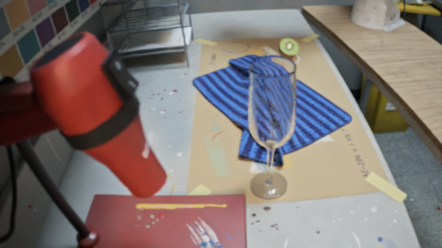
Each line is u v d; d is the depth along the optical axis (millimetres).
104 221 430
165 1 1582
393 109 1661
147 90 729
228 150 549
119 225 424
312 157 517
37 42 480
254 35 927
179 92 709
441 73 675
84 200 483
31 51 463
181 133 597
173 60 838
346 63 1911
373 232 390
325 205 439
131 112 237
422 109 567
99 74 209
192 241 398
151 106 676
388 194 436
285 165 510
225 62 800
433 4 1418
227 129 593
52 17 524
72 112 207
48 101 202
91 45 207
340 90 665
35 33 471
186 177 509
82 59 199
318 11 1041
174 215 433
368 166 487
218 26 1008
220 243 392
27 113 235
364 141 534
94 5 716
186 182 501
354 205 432
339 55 1875
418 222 1283
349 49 808
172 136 592
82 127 217
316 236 401
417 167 1558
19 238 374
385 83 662
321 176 483
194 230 411
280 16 1050
